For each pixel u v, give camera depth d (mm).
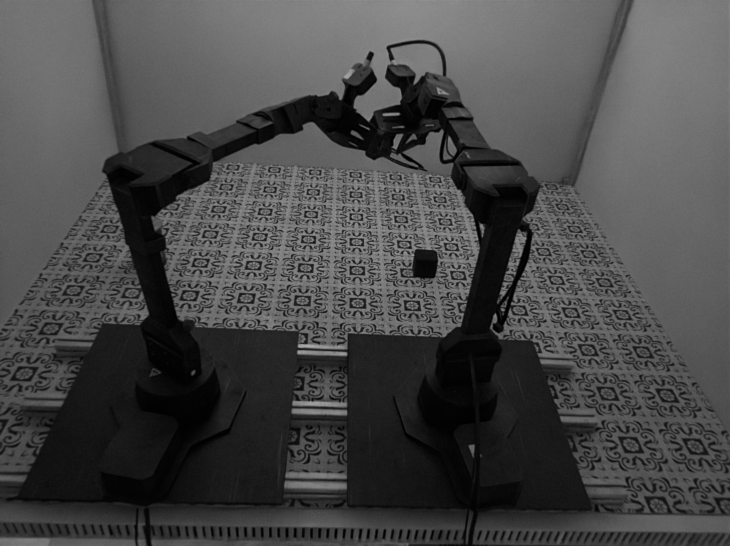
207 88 1702
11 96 1178
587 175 1813
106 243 1445
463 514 952
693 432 1126
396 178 1844
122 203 772
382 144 1135
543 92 1744
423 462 977
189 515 911
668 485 1026
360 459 972
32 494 874
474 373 930
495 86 1728
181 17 1588
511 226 830
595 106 1758
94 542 1427
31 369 1110
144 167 771
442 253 1535
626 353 1288
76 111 1479
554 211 1763
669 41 1397
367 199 1724
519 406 1092
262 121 923
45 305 1252
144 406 963
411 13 1603
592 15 1622
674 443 1101
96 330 1206
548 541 966
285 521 917
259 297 1333
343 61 1671
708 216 1222
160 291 860
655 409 1165
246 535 928
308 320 1286
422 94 1015
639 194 1501
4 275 1185
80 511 901
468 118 972
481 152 887
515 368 1171
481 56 1676
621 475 1034
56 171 1387
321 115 1007
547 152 1857
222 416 1006
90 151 1576
